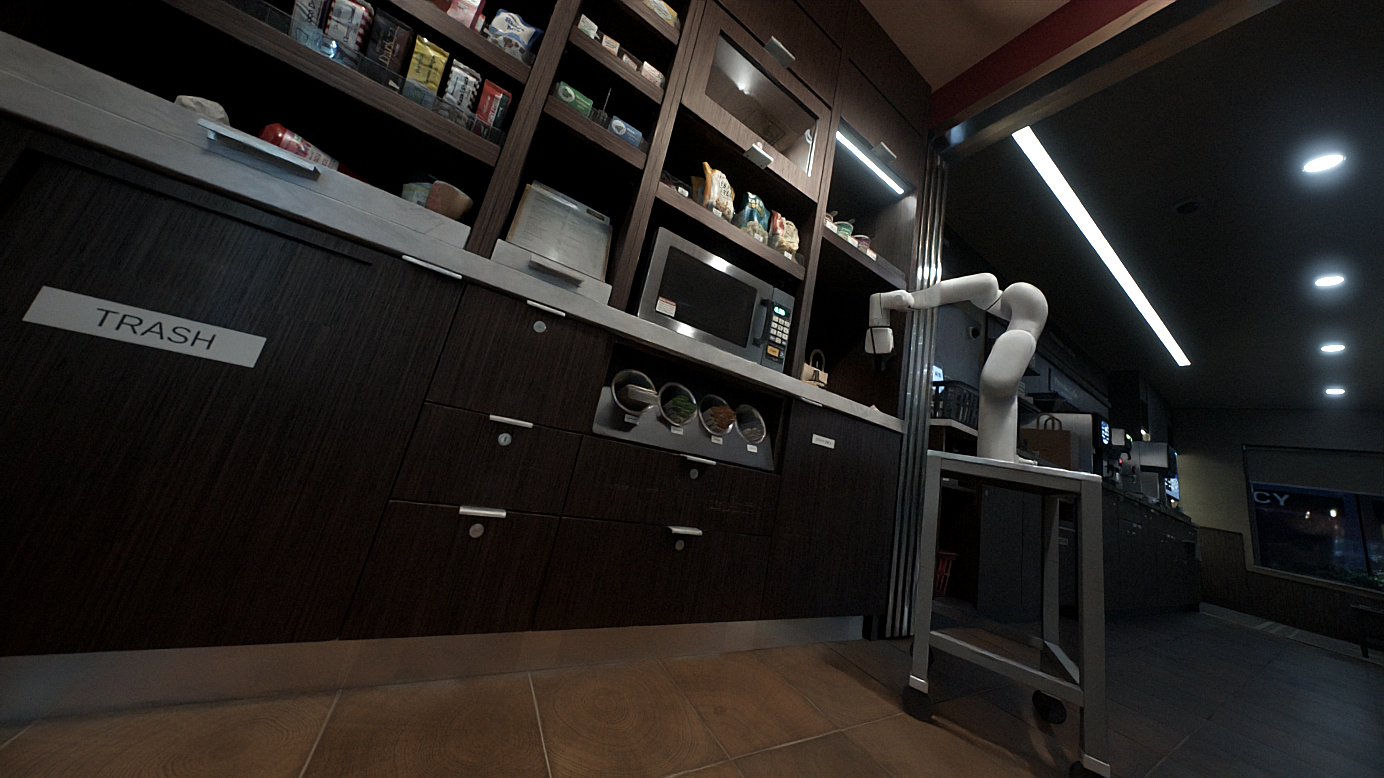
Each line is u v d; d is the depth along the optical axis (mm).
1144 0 1260
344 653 658
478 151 801
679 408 1002
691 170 1326
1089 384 4615
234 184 591
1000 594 1819
